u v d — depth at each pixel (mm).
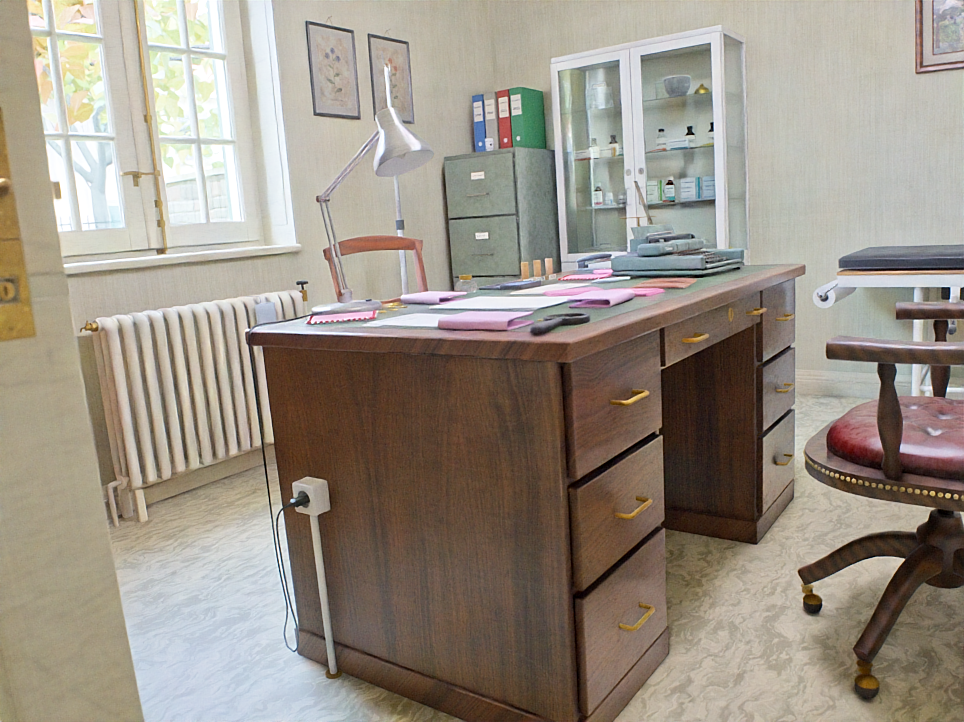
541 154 4110
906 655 1597
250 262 3273
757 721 1433
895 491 1379
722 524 2247
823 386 3835
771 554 2131
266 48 3342
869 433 1491
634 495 1466
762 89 3752
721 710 1476
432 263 4254
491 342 1275
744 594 1921
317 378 1572
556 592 1320
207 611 2031
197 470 3088
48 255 712
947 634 1659
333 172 3629
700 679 1583
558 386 1247
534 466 1297
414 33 4035
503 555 1373
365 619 1630
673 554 2182
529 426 1287
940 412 1580
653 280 2033
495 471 1347
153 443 2802
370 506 1552
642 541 1537
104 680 777
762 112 3774
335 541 1638
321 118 3550
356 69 3692
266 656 1790
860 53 3469
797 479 2696
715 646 1700
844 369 3779
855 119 3536
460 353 1317
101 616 772
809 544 2173
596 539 1346
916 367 3010
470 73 4443
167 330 2826
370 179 3831
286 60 3366
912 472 1401
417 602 1526
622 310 1513
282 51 3345
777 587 1942
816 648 1656
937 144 3361
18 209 689
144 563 2368
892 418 1354
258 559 2348
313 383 1582
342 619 1676
